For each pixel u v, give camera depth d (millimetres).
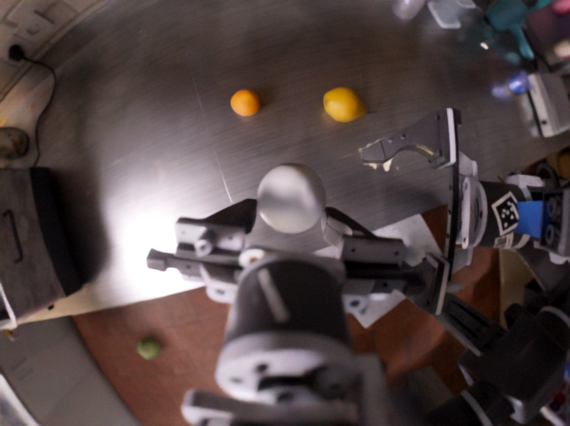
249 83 449
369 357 84
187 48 443
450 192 177
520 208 132
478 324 347
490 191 147
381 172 460
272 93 450
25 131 466
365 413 65
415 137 174
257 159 463
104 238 487
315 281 105
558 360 144
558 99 367
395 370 1468
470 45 420
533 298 1048
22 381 745
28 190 380
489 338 301
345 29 431
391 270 141
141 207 477
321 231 473
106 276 496
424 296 174
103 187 475
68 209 483
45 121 462
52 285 390
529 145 439
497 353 245
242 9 431
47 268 391
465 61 426
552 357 156
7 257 287
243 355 74
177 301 1445
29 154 472
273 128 457
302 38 437
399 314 1423
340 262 129
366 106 448
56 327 1263
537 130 432
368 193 464
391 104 446
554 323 195
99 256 491
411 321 1426
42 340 1080
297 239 476
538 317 235
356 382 81
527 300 1112
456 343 1443
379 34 430
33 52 342
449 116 154
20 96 429
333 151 459
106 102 457
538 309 992
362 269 140
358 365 81
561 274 213
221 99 453
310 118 454
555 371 140
